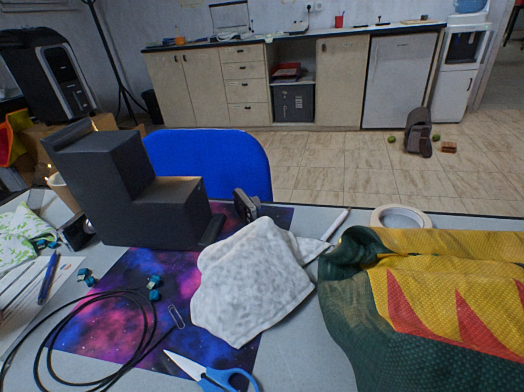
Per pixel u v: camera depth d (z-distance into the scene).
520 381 0.199
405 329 0.227
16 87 2.600
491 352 0.213
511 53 5.296
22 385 0.354
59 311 0.443
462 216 0.537
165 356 0.366
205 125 3.177
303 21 2.692
